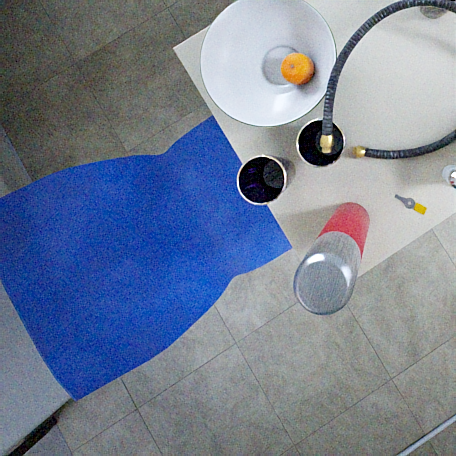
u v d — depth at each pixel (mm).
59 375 557
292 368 1329
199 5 1451
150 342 670
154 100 1418
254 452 1304
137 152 1401
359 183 659
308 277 389
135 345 650
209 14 1448
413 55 679
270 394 1321
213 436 1309
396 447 1303
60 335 587
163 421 1314
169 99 1418
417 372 1326
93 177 754
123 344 641
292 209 655
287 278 1357
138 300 708
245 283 1356
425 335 1337
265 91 653
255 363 1331
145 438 1310
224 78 628
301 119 669
